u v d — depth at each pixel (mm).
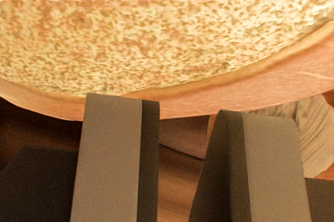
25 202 65
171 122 261
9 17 105
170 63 109
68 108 132
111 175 63
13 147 230
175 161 274
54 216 64
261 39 104
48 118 244
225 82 115
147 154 65
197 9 98
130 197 62
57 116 147
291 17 100
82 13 101
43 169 68
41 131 240
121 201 61
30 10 103
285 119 72
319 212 69
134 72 112
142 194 62
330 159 174
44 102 131
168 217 261
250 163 67
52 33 106
